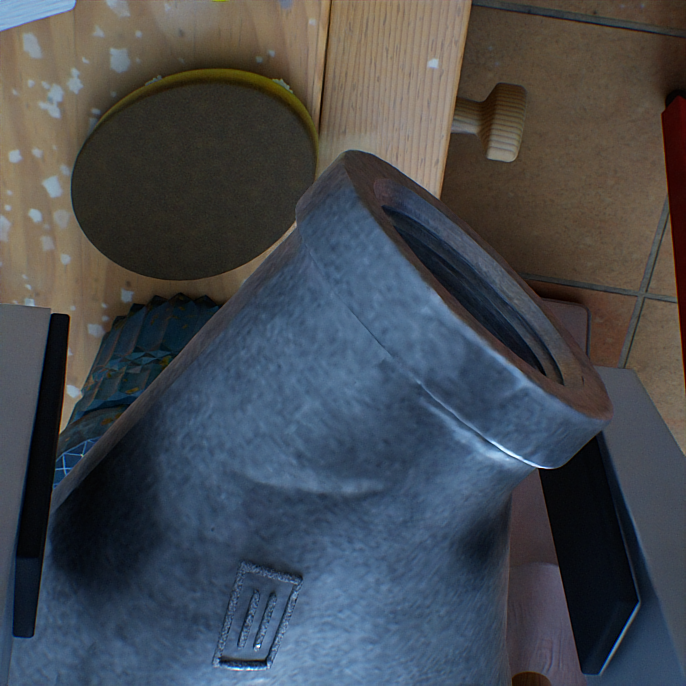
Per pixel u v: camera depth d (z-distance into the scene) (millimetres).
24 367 133
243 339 129
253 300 130
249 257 500
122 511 132
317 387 123
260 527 126
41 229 524
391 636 134
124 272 531
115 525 132
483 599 140
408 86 464
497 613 145
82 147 480
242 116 462
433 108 468
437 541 130
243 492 126
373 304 119
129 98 469
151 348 510
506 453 125
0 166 508
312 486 124
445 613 135
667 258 1523
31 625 125
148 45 468
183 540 128
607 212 1497
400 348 119
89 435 479
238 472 126
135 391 491
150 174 482
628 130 1430
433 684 140
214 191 483
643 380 1636
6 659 120
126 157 479
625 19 1354
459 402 119
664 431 145
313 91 470
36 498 123
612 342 1607
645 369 1625
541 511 1364
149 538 130
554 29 1371
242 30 460
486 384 119
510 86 601
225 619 129
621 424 144
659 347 1602
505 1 1359
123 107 467
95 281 536
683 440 1687
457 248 147
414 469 124
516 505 1367
